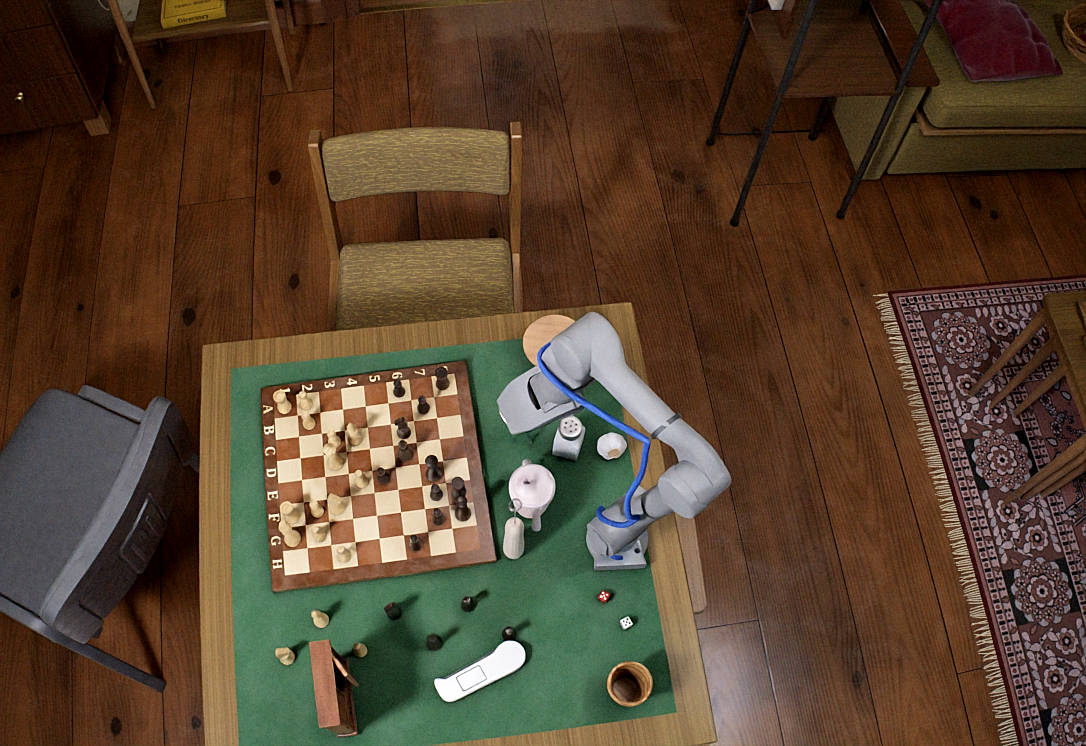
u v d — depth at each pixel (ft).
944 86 8.484
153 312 8.584
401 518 5.253
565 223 9.264
